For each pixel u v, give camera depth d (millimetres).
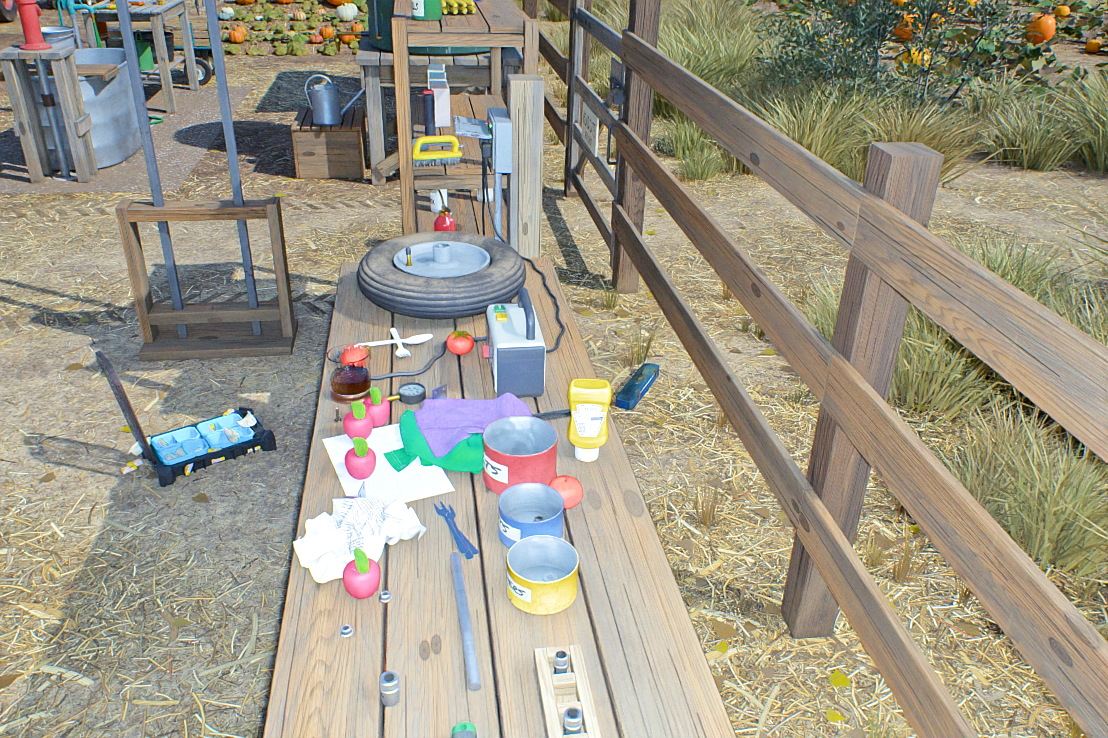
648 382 3532
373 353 1908
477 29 2484
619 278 4345
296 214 5296
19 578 2509
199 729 2081
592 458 1568
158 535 2688
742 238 5134
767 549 2706
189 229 5023
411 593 1266
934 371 3343
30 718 2095
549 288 2242
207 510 2800
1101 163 6560
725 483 3002
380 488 1483
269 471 2993
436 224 3208
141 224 5074
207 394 3428
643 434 3252
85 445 3100
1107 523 2654
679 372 3685
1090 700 1269
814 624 2366
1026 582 1395
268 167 6142
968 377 3370
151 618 2387
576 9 5102
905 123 6415
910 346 3235
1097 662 1252
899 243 1719
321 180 5909
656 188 3456
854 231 1895
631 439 3227
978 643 2387
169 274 3616
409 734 1057
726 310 4244
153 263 4569
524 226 2512
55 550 2616
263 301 3786
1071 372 1276
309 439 3171
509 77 2359
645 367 3609
